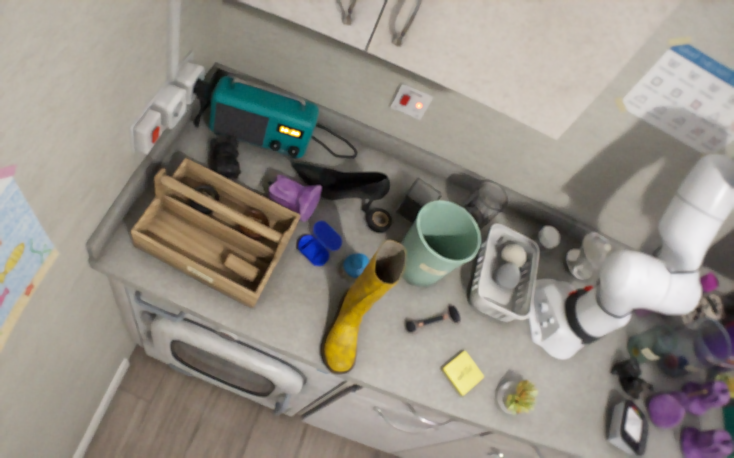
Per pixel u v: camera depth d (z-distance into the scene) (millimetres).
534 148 1193
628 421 1013
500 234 1246
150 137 997
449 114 1209
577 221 1327
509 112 755
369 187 1141
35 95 599
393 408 1180
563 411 1060
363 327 1074
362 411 1295
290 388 1236
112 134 892
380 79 1199
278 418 1762
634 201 1198
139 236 996
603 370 1146
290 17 757
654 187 1136
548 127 748
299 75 1277
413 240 1071
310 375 1233
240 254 1094
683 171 1063
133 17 773
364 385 1023
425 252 1038
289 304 1065
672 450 1057
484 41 674
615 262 882
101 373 1444
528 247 1236
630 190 1175
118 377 1641
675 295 853
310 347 1022
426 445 1409
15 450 943
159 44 925
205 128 1273
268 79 1324
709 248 1215
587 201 1263
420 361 1059
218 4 1150
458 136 1255
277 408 1348
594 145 1115
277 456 1684
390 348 1061
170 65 1003
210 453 1636
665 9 532
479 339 1120
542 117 738
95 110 786
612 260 892
